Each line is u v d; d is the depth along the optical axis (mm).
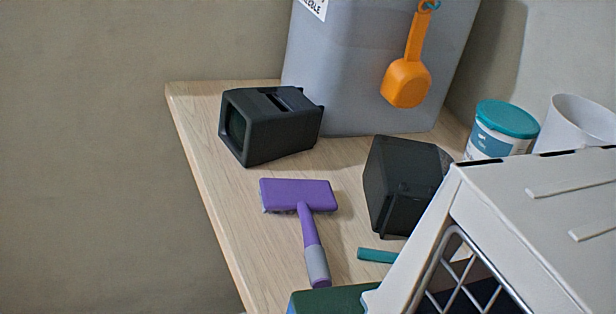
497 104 734
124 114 836
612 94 623
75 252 955
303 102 696
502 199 247
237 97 670
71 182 866
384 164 608
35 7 675
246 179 650
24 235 884
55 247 928
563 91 704
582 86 671
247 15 825
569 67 689
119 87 806
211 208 597
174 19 779
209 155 678
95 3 712
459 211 264
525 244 222
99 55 761
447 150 811
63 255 947
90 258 978
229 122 705
